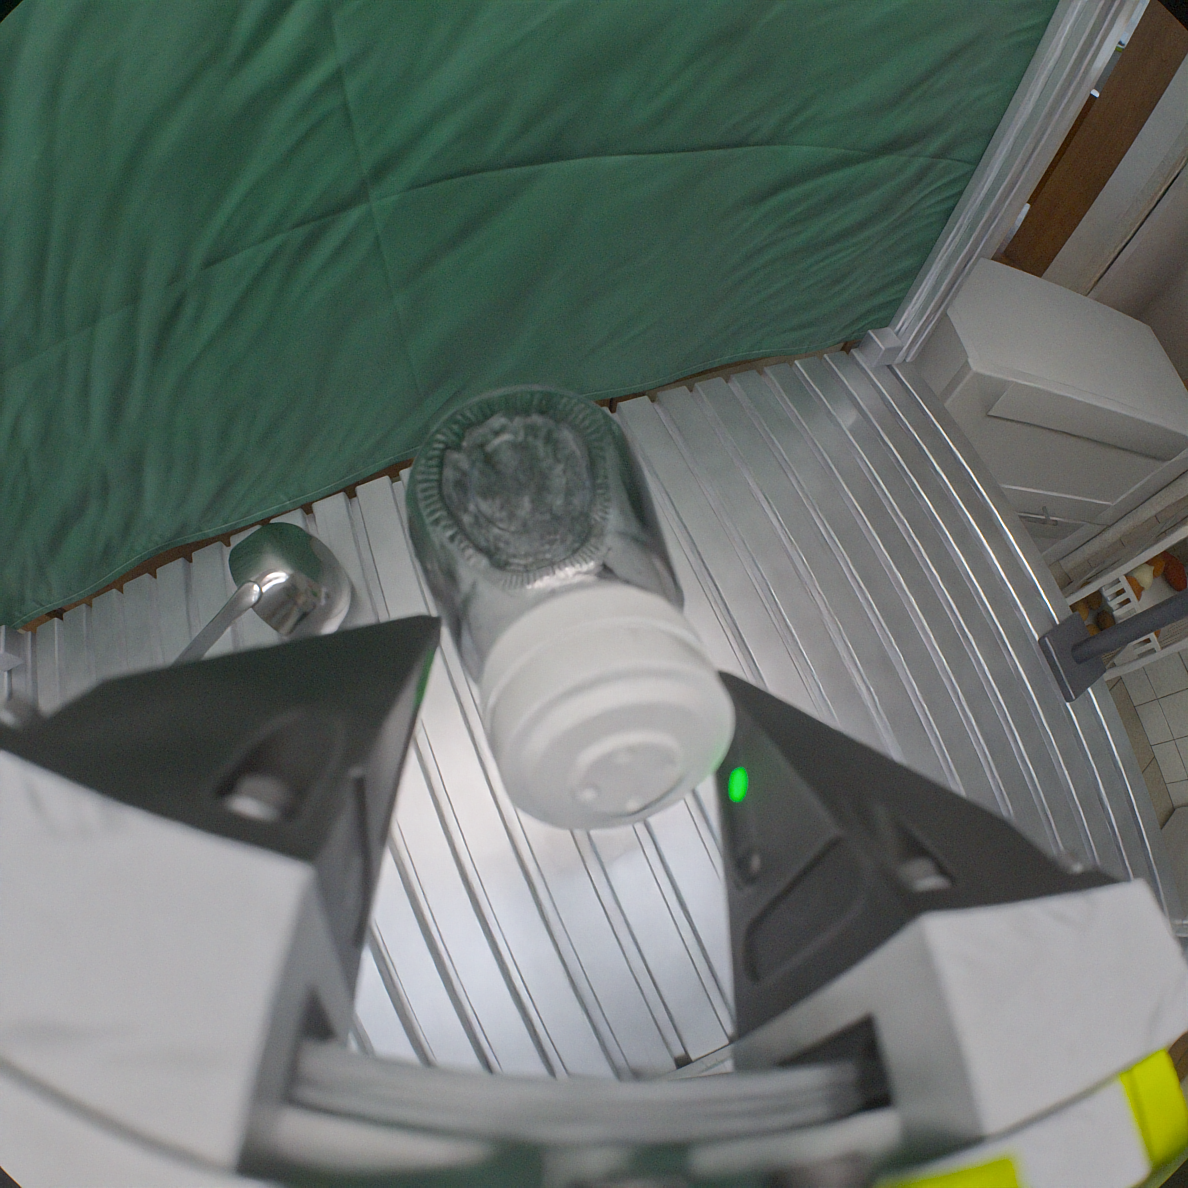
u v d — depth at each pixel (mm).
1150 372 787
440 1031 277
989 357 717
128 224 168
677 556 400
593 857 335
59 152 122
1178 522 1016
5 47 71
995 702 377
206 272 212
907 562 409
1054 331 777
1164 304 1943
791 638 386
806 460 438
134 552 362
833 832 56
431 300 302
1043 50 195
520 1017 284
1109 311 850
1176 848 988
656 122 236
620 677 70
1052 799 343
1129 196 1332
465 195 249
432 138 212
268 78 150
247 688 55
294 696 57
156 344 229
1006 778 349
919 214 355
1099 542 1312
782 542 422
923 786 69
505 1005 287
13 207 126
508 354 369
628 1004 290
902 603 396
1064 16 164
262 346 268
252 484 357
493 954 299
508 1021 283
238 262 218
